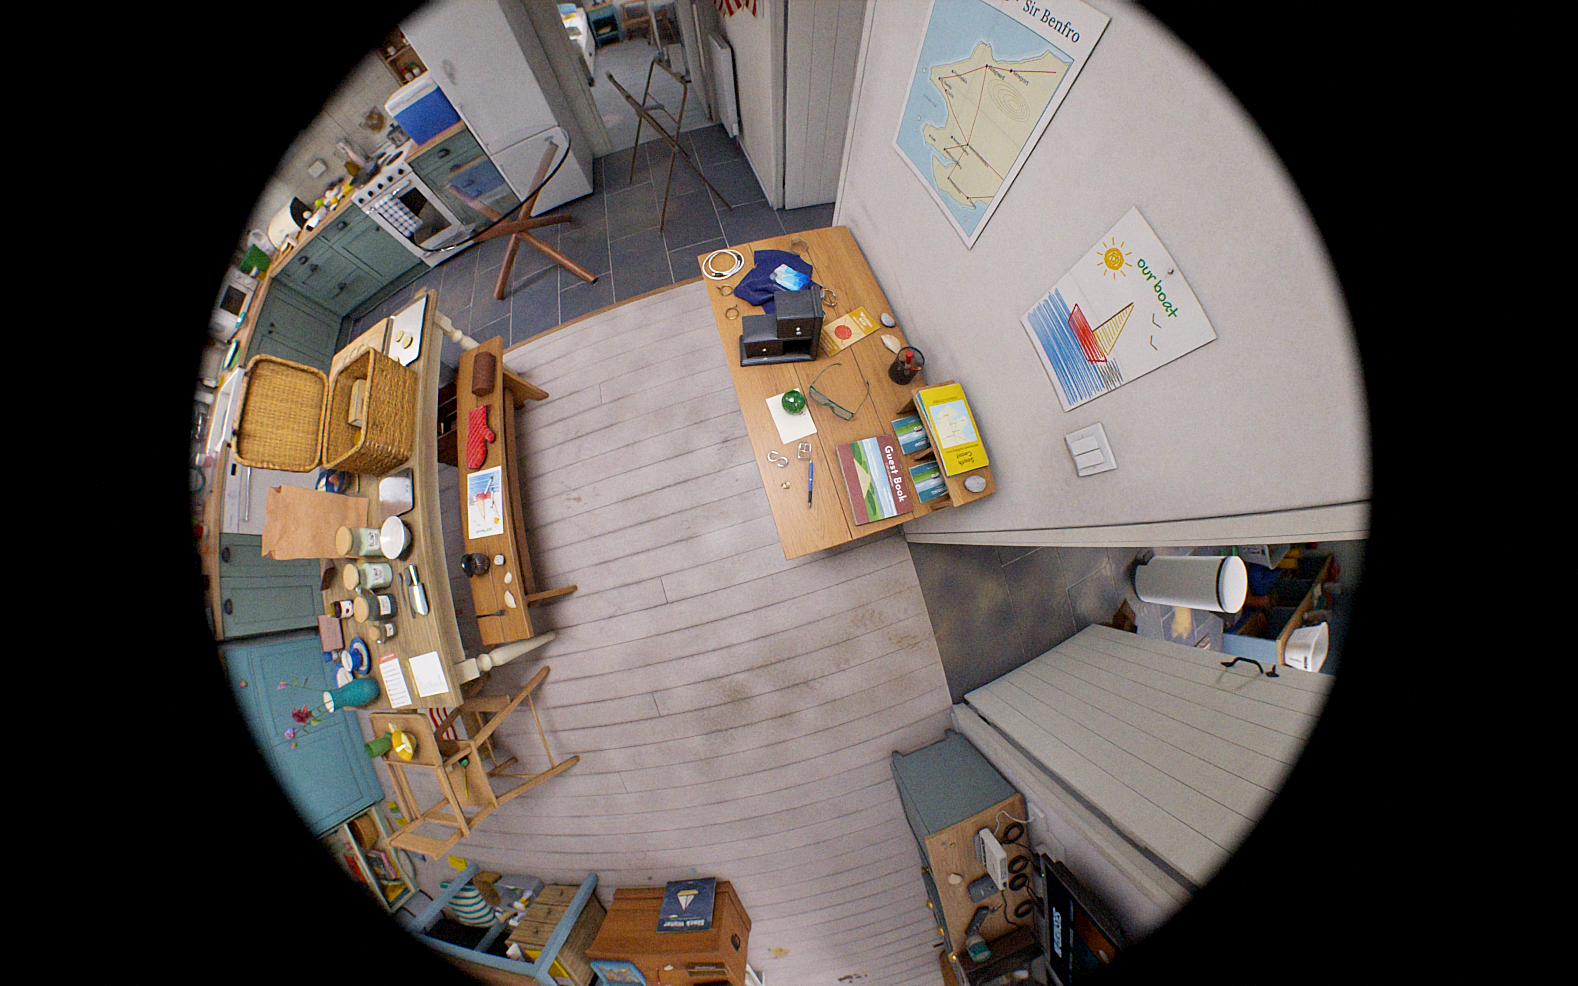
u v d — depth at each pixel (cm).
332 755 105.1
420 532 90.1
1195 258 23.6
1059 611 156.7
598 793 138.1
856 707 149.5
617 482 169.4
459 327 189.5
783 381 100.2
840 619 157.7
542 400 178.0
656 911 109.6
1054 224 41.4
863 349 102.3
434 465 107.6
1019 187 44.1
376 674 79.5
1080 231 37.6
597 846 130.7
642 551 163.2
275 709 82.5
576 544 163.4
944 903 77.0
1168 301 29.0
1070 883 47.9
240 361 92.6
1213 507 29.5
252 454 49.5
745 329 90.6
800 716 148.8
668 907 110.6
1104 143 27.1
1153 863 36.9
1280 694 45.5
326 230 117.0
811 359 100.4
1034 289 51.3
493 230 128.7
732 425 174.8
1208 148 16.0
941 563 162.4
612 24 265.0
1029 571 161.1
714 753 144.7
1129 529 44.8
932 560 162.7
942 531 120.9
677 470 170.6
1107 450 45.9
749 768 143.3
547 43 121.3
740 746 145.6
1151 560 151.5
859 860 131.4
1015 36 27.3
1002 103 37.1
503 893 110.7
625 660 153.1
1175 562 134.0
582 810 135.3
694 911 108.0
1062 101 28.6
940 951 112.3
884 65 55.7
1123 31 15.5
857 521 90.7
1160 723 71.3
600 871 126.8
